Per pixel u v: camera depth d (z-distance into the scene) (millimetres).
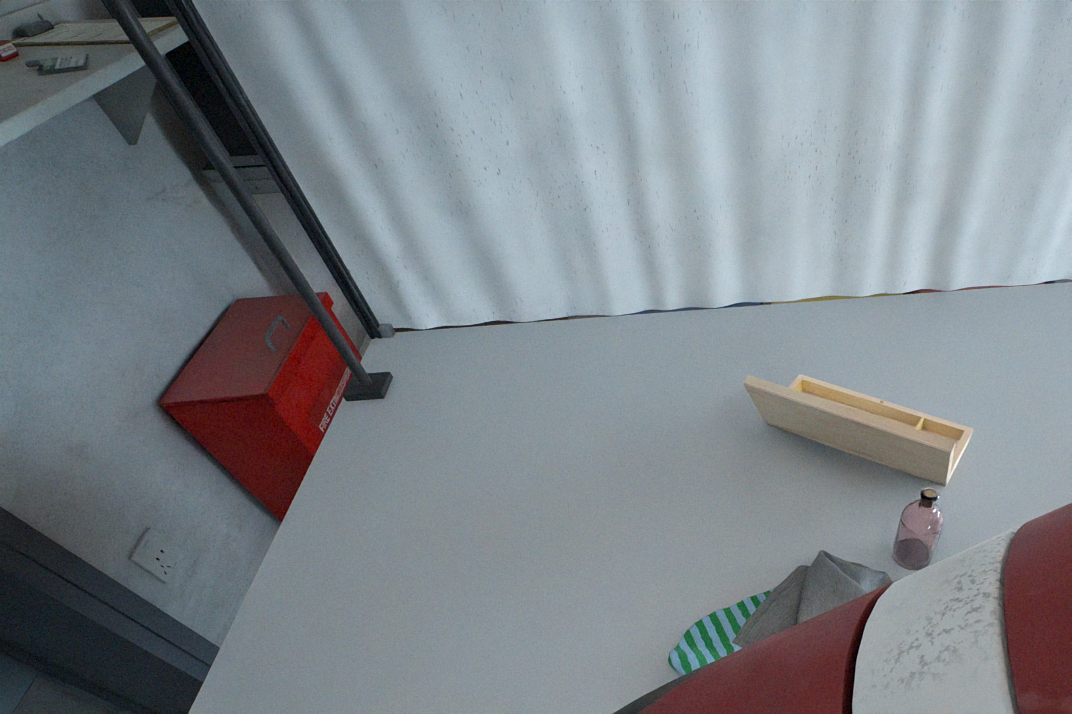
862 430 749
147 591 1193
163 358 1298
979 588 101
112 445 1161
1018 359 1000
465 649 663
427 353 1014
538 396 941
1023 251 1097
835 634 125
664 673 644
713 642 665
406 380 967
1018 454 857
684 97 847
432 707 621
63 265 1112
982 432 886
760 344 1029
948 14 816
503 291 1029
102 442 1142
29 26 1067
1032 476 829
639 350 1018
